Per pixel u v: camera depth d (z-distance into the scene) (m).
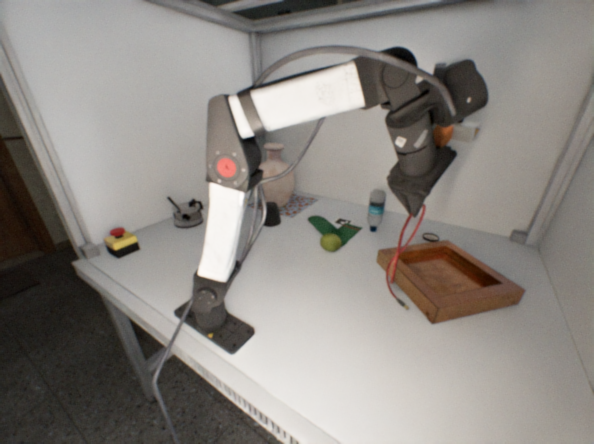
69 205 0.760
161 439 1.055
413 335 0.551
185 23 0.940
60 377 1.283
